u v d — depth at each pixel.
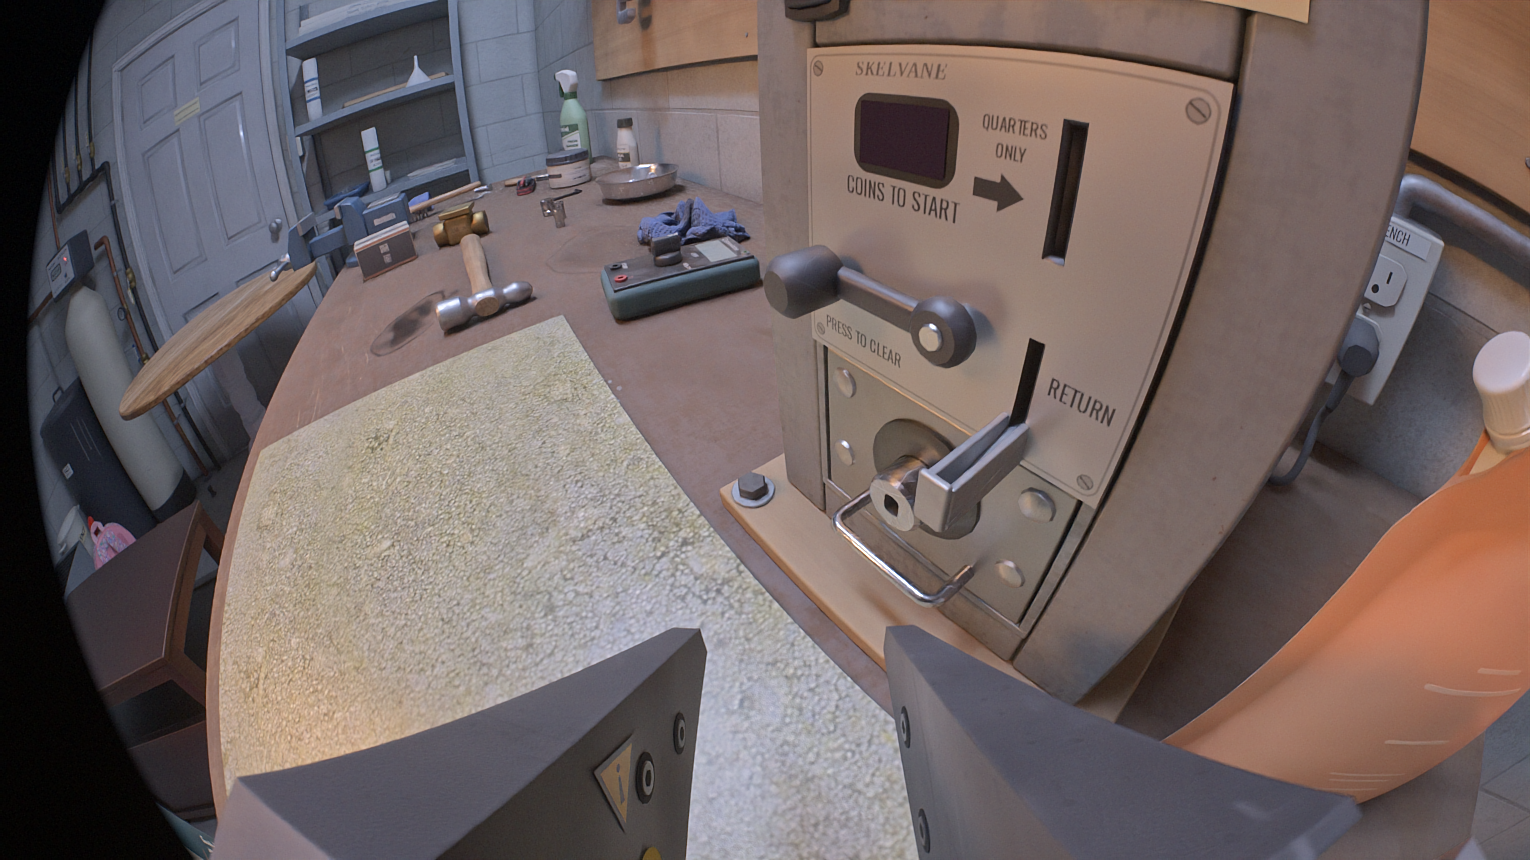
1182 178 0.067
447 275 0.493
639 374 0.328
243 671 0.071
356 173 1.283
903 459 0.149
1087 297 0.089
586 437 0.267
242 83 0.644
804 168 0.139
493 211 0.759
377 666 0.119
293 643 0.104
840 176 0.127
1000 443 0.106
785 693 0.155
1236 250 0.066
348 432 0.239
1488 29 0.081
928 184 0.107
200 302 0.765
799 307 0.126
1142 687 0.153
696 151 0.809
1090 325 0.091
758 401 0.308
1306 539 0.204
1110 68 0.068
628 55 0.858
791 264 0.123
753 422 0.291
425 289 0.458
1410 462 0.217
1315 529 0.208
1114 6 0.064
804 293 0.123
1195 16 0.055
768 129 0.145
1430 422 0.200
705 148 0.782
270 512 0.159
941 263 0.113
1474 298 0.158
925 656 0.075
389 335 0.363
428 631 0.144
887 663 0.097
